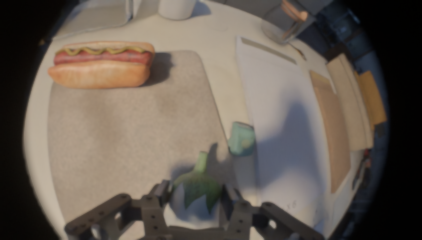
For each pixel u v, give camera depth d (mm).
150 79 172
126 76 126
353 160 402
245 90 217
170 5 182
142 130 154
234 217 66
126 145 143
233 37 256
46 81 112
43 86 109
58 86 119
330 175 276
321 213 233
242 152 160
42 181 84
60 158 104
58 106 115
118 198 74
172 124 167
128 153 142
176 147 162
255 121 202
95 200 111
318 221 223
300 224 55
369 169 1770
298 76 292
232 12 294
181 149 164
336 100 383
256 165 191
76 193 103
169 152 158
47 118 104
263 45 279
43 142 98
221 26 256
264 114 212
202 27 236
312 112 275
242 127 168
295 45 376
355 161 418
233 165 184
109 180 125
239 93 218
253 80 223
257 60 244
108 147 134
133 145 146
